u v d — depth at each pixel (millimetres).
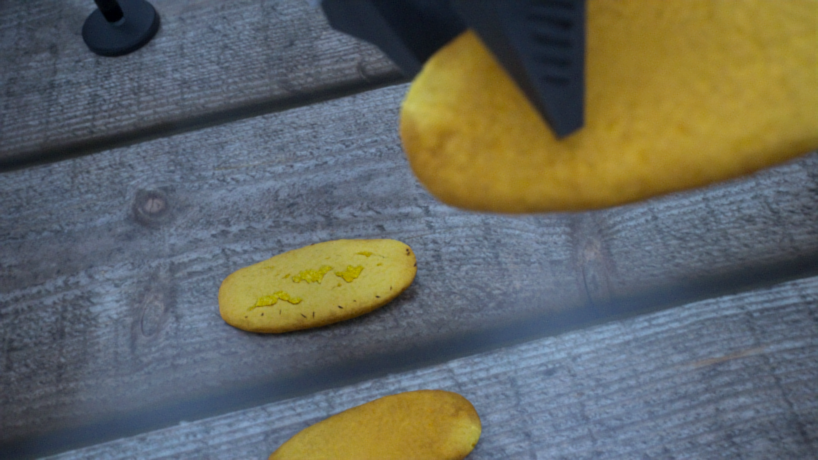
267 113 568
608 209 488
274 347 460
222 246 506
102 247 516
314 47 602
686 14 153
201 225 517
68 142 574
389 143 539
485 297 463
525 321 451
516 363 437
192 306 483
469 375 436
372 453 396
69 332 482
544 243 479
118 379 460
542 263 472
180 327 475
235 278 468
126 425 443
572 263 469
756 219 472
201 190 534
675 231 474
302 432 408
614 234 477
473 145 171
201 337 470
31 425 450
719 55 151
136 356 467
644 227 478
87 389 459
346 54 594
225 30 625
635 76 157
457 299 464
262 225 512
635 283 457
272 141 552
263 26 623
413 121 180
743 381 417
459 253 482
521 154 166
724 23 151
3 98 610
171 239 514
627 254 468
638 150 157
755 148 150
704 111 153
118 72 611
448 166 175
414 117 179
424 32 188
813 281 445
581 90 156
